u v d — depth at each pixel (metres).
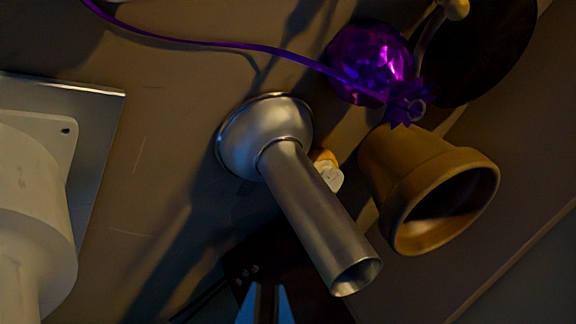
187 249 0.446
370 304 0.557
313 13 0.332
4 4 0.245
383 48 0.328
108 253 0.402
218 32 0.310
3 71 0.264
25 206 0.238
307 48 0.351
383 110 0.437
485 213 0.464
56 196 0.273
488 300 0.473
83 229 0.360
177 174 0.377
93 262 0.401
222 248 0.469
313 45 0.351
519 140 0.447
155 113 0.330
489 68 0.427
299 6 0.324
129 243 0.405
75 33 0.270
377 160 0.423
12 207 0.230
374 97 0.325
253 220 0.461
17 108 0.275
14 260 0.239
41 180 0.265
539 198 0.427
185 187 0.390
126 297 0.454
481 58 0.412
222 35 0.312
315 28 0.342
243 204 0.438
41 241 0.250
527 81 0.448
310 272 0.427
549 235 0.437
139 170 0.357
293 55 0.332
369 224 0.568
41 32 0.262
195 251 0.453
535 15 0.406
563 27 0.430
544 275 0.436
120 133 0.328
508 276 0.461
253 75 0.345
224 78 0.336
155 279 0.455
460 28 0.375
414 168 0.381
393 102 0.319
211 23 0.303
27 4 0.250
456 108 0.487
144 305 0.475
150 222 0.400
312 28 0.341
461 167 0.369
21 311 0.222
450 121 0.498
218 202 0.421
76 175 0.324
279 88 0.364
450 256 0.486
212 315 0.547
